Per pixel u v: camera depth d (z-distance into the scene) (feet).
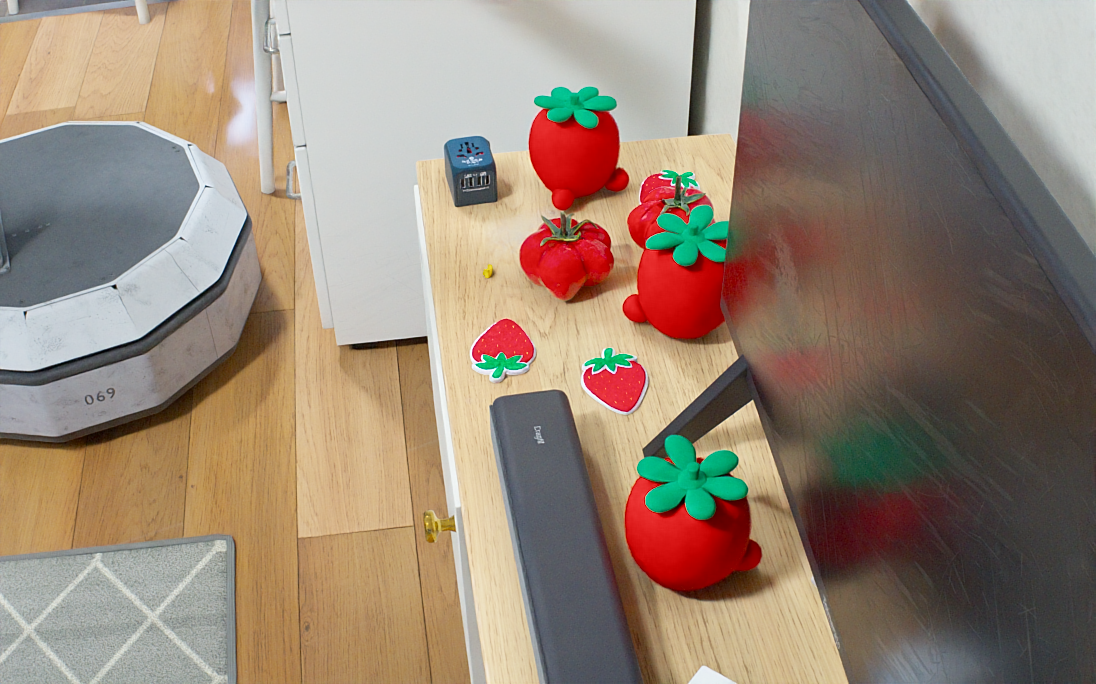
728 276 3.588
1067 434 1.648
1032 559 1.778
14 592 5.226
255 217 7.357
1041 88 2.728
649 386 3.912
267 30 5.795
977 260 1.904
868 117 2.328
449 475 3.949
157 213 6.003
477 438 3.748
